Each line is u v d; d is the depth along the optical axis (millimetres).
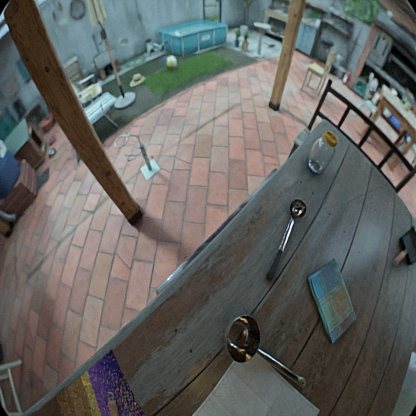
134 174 1778
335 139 598
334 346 413
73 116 638
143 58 3586
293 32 1426
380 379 313
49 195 1696
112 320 1124
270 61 3370
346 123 2324
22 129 1554
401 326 378
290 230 596
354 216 631
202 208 1572
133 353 431
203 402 373
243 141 1980
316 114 1303
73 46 2428
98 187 1715
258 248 585
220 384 397
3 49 1147
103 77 3168
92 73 3084
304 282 522
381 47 1905
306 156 793
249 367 416
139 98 2545
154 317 485
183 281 539
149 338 455
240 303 504
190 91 2574
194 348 446
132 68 3313
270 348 438
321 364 394
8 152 1229
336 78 3353
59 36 2053
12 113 2010
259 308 495
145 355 431
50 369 852
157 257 1367
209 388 393
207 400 376
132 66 3380
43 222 1514
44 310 1082
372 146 2094
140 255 1373
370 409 271
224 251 583
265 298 508
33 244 1381
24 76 1854
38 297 1127
